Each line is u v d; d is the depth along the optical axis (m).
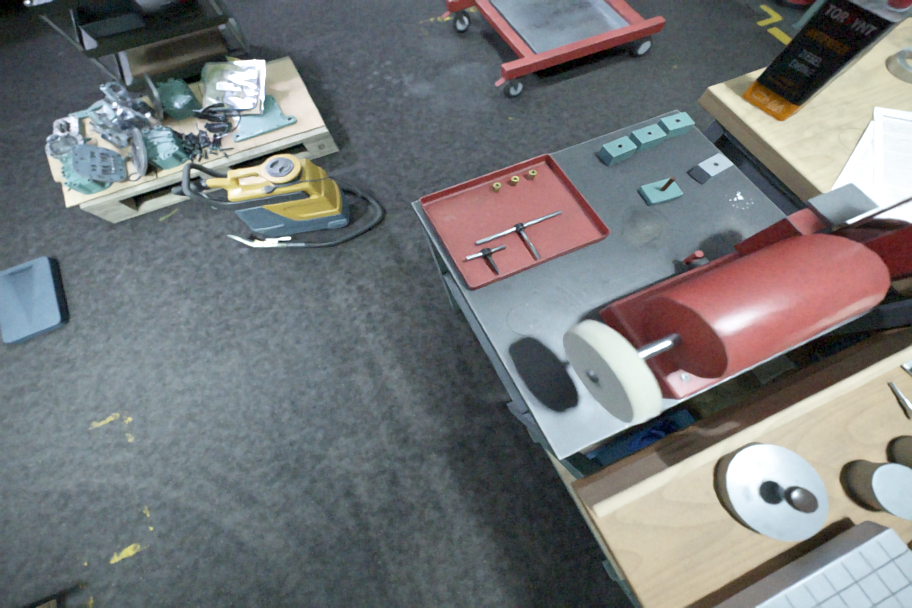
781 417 0.450
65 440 1.304
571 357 0.451
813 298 0.364
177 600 1.130
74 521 1.211
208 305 1.487
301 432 1.305
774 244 0.445
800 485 0.464
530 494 1.225
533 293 0.587
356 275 1.529
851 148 0.638
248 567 1.159
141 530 1.199
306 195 1.337
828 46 0.544
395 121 1.841
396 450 1.280
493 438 1.290
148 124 1.612
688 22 2.092
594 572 1.144
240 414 1.330
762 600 0.402
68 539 1.192
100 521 1.210
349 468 1.260
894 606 0.396
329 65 1.995
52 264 1.543
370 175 1.719
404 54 2.021
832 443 0.501
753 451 0.479
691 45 2.021
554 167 0.665
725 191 0.655
